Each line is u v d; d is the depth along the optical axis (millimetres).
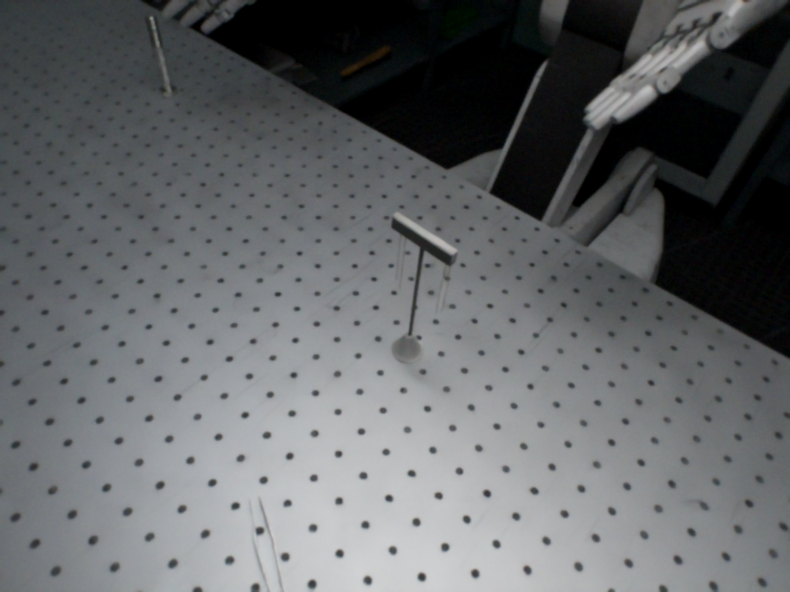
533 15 2410
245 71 782
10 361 456
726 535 407
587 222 1068
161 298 510
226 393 453
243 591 360
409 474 427
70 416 429
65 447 413
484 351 498
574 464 434
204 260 544
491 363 490
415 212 613
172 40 824
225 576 365
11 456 406
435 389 469
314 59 2006
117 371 458
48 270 522
